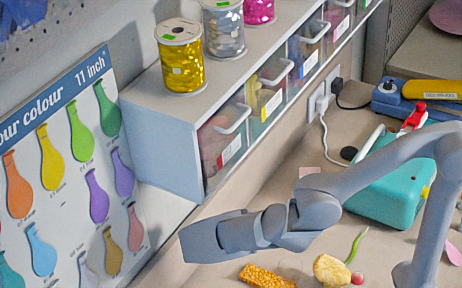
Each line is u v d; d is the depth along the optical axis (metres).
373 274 1.470
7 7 0.755
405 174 1.512
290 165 1.750
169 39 1.029
